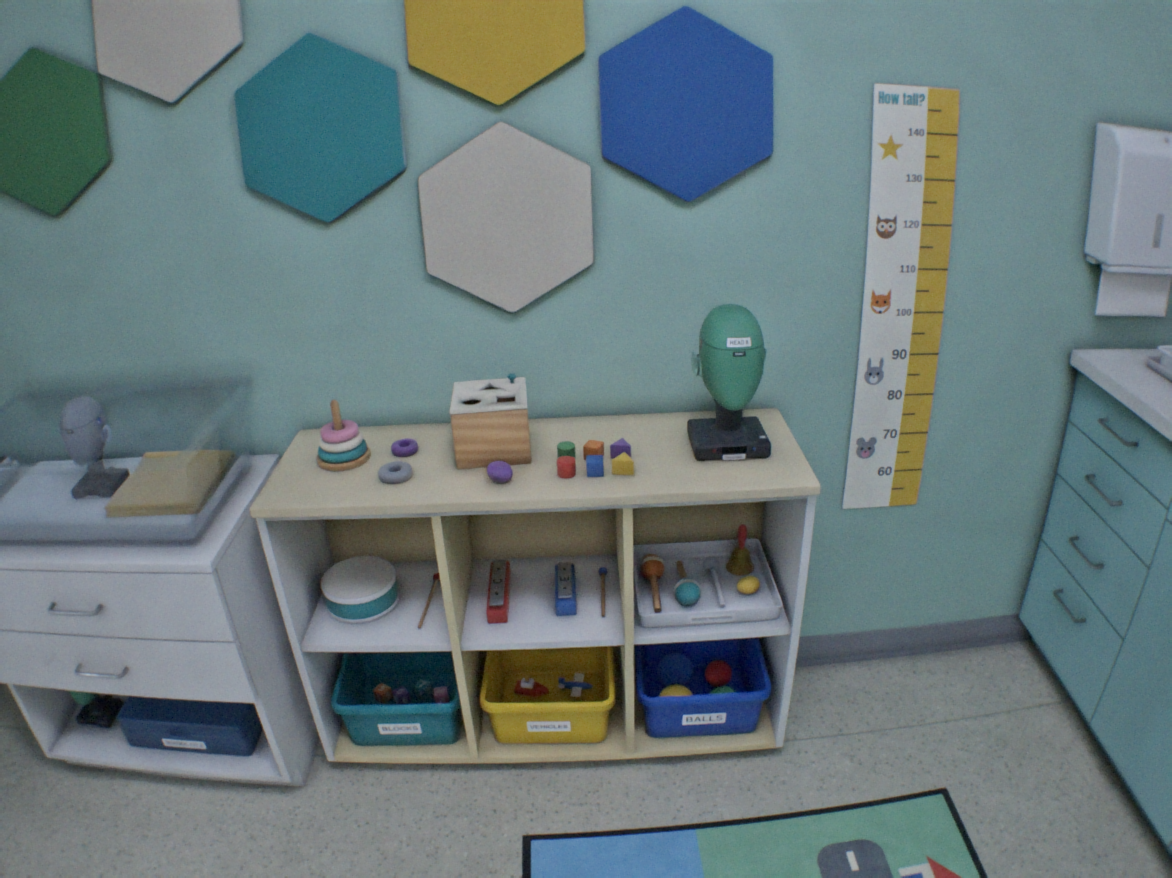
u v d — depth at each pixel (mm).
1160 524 1466
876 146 1578
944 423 1862
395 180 1609
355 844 1679
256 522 1702
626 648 1697
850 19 1470
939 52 1492
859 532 1990
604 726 1844
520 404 1590
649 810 1757
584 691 2031
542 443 1722
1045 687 1975
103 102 1495
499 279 1682
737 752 1901
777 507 1797
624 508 1548
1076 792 1635
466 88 1512
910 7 1453
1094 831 1522
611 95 1523
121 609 1505
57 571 1468
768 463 1598
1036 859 1490
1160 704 1429
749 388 1539
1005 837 1561
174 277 1682
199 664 1565
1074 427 1815
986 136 1567
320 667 1821
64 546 1511
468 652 1807
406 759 1844
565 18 1456
